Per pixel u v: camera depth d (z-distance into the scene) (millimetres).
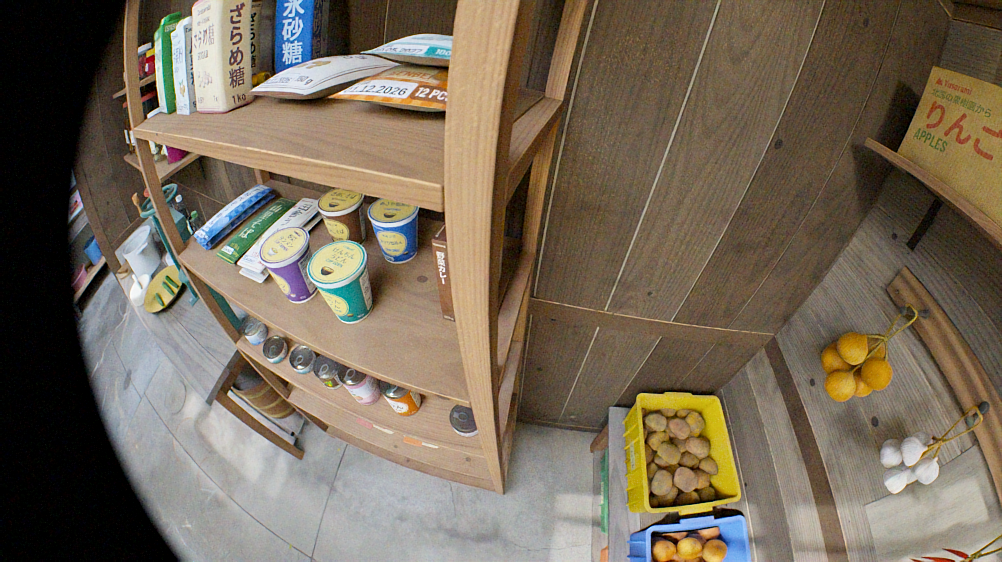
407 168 172
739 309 799
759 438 774
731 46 428
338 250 347
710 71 457
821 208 606
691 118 507
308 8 227
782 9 379
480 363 278
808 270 718
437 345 395
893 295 474
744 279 731
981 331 248
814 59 422
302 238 334
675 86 476
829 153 527
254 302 297
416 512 787
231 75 158
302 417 855
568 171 571
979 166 214
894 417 382
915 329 396
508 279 547
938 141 295
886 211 545
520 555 778
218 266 292
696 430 899
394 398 477
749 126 509
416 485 886
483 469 749
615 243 668
